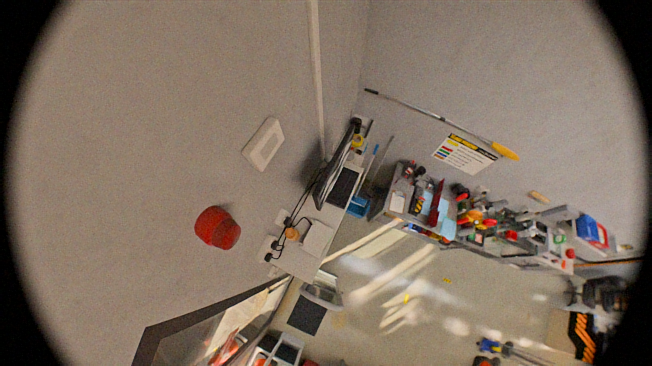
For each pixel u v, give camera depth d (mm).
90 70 87
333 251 2436
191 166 292
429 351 1742
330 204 1082
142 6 101
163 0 117
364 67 1178
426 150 1637
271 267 1068
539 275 1977
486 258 2250
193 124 261
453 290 2099
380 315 2036
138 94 152
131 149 170
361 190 2693
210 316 517
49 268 75
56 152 79
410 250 2403
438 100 1118
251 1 229
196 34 185
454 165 1593
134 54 124
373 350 1821
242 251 622
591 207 821
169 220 273
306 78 567
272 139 483
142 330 225
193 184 311
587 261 1280
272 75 403
